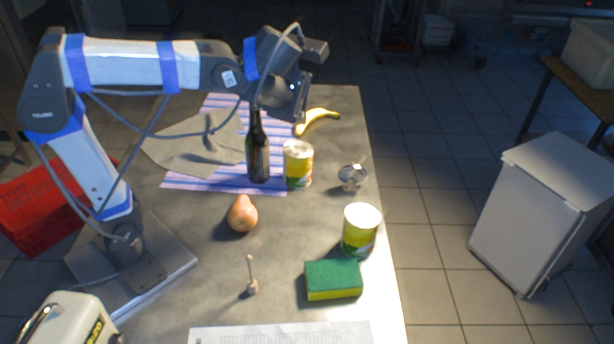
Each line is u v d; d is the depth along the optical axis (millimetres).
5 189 1999
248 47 626
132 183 1008
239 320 739
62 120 545
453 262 1992
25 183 2076
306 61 3687
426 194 2370
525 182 1625
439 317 1755
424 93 3329
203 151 1116
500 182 1737
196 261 823
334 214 959
